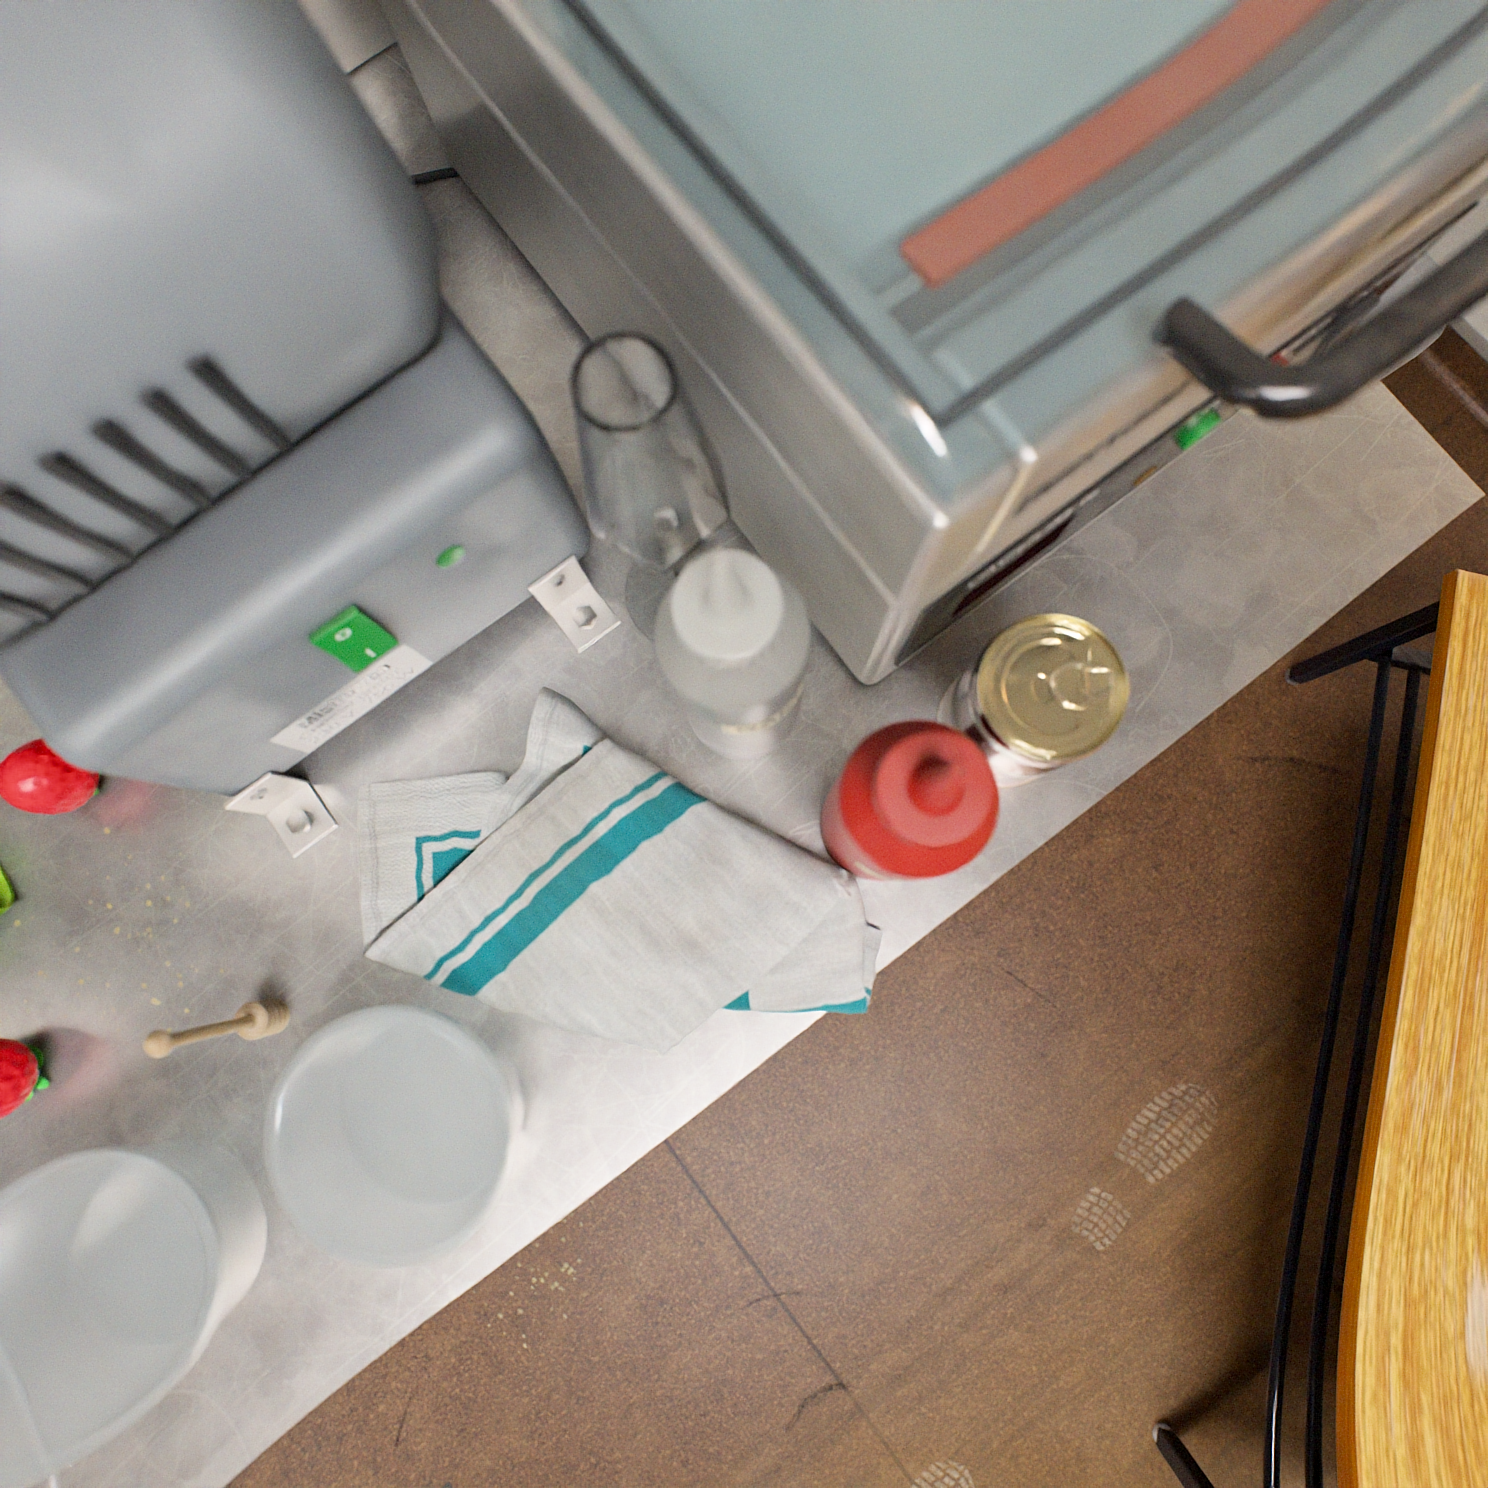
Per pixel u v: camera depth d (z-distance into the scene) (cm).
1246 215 31.9
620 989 50.5
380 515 40.5
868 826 38.0
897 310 34.1
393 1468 132.2
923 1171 137.7
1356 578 57.2
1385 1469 94.2
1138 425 37.1
